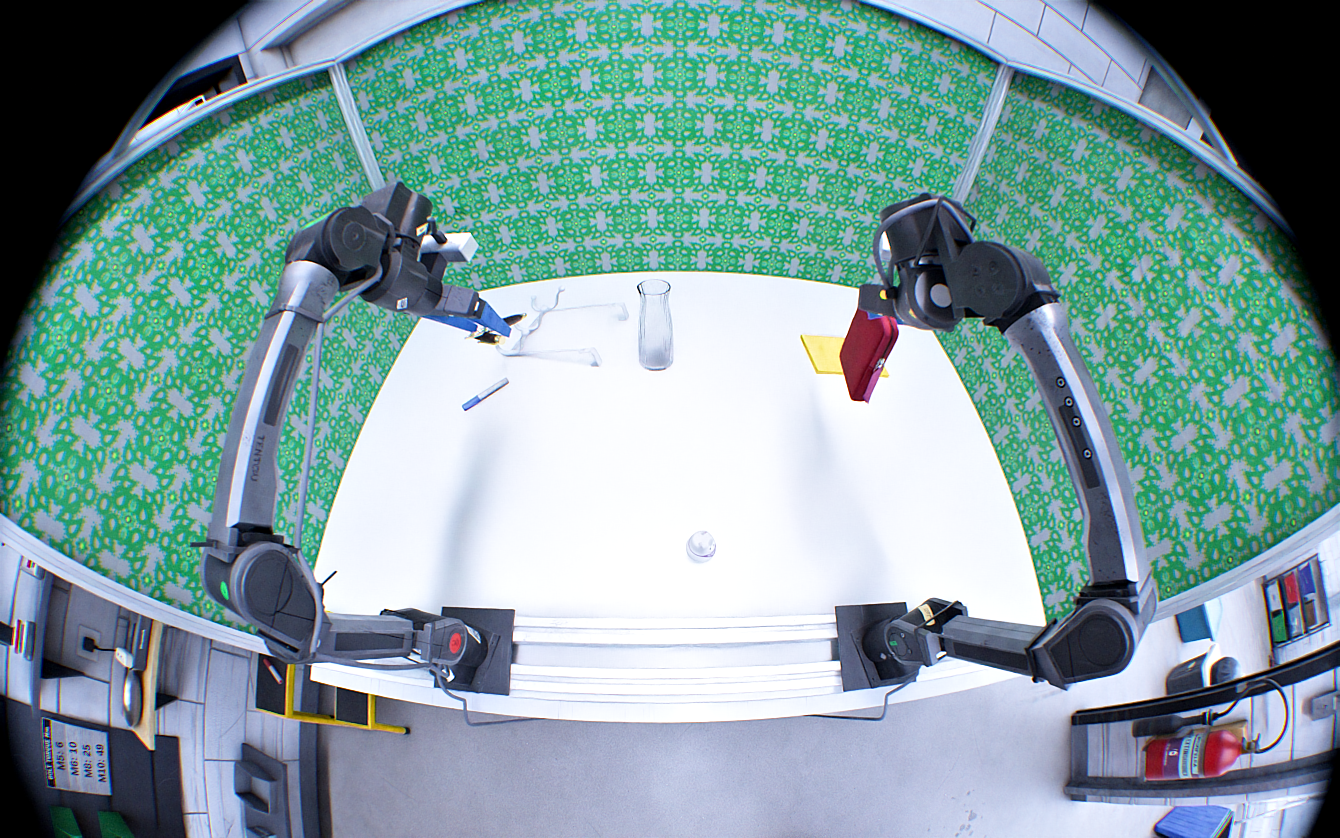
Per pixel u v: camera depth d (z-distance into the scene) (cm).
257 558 16.4
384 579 65.1
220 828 47.8
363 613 62.4
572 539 68.3
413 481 73.3
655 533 68.7
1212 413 16.9
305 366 55.9
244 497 15.8
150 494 22.6
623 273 100.9
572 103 49.2
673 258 96.6
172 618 26.3
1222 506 17.7
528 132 54.9
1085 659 18.3
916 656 41.4
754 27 29.7
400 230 22.3
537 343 88.3
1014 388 66.8
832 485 72.7
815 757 117.6
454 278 93.8
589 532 68.8
